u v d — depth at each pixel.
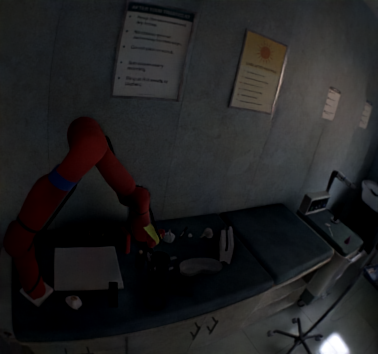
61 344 0.726
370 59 1.571
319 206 1.806
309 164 1.829
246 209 1.681
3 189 0.935
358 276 1.038
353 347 1.336
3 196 0.949
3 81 0.716
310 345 1.418
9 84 0.738
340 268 1.516
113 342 0.847
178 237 1.305
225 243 1.174
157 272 0.983
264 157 1.555
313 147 1.745
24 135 0.879
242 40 1.075
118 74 0.935
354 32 1.331
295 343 1.334
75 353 0.805
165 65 0.998
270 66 1.212
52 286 0.845
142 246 0.907
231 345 1.424
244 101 1.265
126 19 0.816
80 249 1.059
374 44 1.501
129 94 1.002
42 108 0.864
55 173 0.540
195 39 0.988
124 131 1.087
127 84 0.974
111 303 0.832
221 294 1.013
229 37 1.042
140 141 1.147
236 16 0.990
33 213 0.570
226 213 1.591
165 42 0.939
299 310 1.750
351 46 1.393
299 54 1.251
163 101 1.092
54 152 0.984
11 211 1.005
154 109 1.094
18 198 0.995
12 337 0.663
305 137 1.643
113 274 0.985
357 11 1.228
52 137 0.947
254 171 1.579
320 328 1.567
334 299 1.867
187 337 1.095
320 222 1.711
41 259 0.947
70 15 0.711
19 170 0.938
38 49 0.727
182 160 1.303
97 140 0.533
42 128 0.906
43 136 0.925
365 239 2.305
